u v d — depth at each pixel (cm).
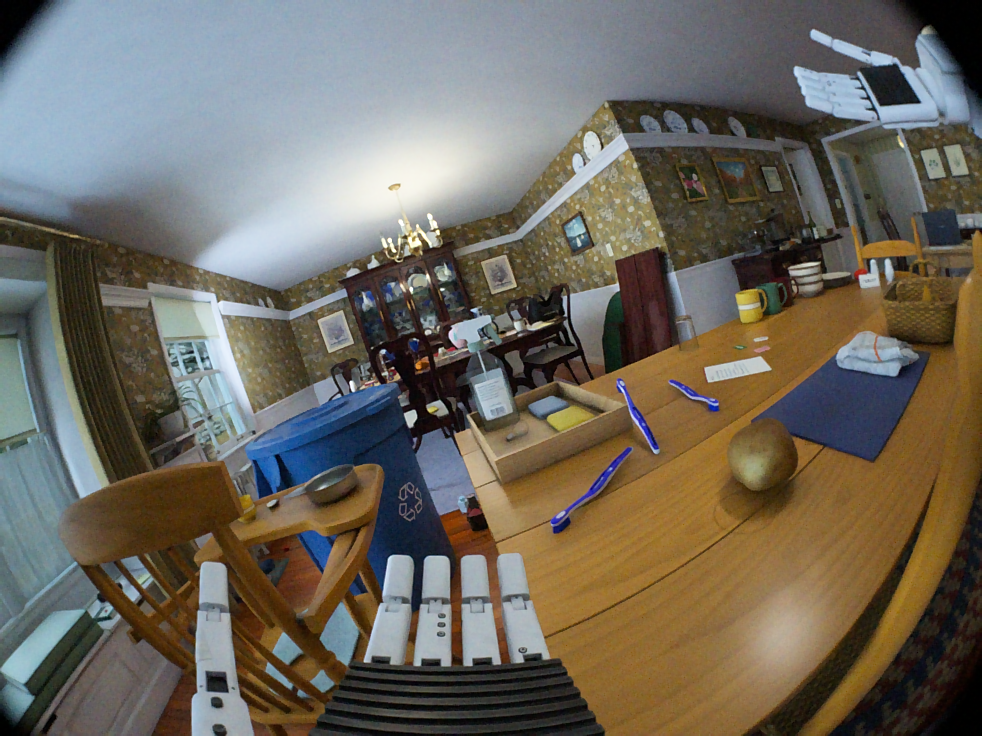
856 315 57.6
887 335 40.6
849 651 19.4
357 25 87.2
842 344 49.0
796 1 50.5
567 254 389.3
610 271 318.0
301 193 220.3
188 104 82.4
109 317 127.1
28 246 59.8
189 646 105.4
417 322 459.8
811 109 189.2
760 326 83.8
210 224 191.4
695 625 19.9
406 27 97.8
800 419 36.4
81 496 107.9
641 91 192.4
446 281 468.4
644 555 30.2
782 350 61.4
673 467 42.5
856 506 19.3
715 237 234.3
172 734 52.6
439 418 240.0
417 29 101.1
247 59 78.6
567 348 311.5
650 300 254.2
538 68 153.3
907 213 232.3
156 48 44.8
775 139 236.2
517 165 315.8
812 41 80.0
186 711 67.4
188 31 47.7
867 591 11.9
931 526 6.4
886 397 27.4
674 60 146.0
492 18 103.3
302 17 70.9
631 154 214.8
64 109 33.1
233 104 99.8
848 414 30.6
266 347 363.1
